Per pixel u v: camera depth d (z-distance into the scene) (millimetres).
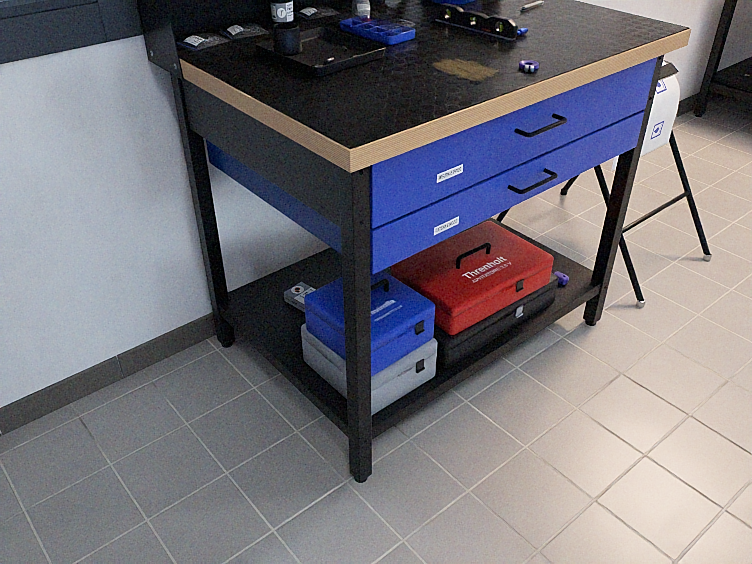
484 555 1513
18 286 1653
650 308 2215
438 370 1741
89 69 1532
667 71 2221
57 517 1596
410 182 1272
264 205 2026
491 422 1826
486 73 1375
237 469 1705
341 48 1502
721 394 1905
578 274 2075
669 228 2607
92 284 1778
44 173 1571
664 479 1675
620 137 1700
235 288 2099
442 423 1824
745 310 2204
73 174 1616
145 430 1809
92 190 1663
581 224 2633
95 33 1494
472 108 1244
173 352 2042
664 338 2096
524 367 1995
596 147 1647
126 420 1837
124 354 1932
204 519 1590
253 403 1885
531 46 1514
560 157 1564
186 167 1801
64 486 1666
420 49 1500
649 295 2270
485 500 1629
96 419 1841
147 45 1557
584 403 1880
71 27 1457
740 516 1590
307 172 1302
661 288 2301
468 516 1593
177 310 1994
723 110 3527
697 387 1927
